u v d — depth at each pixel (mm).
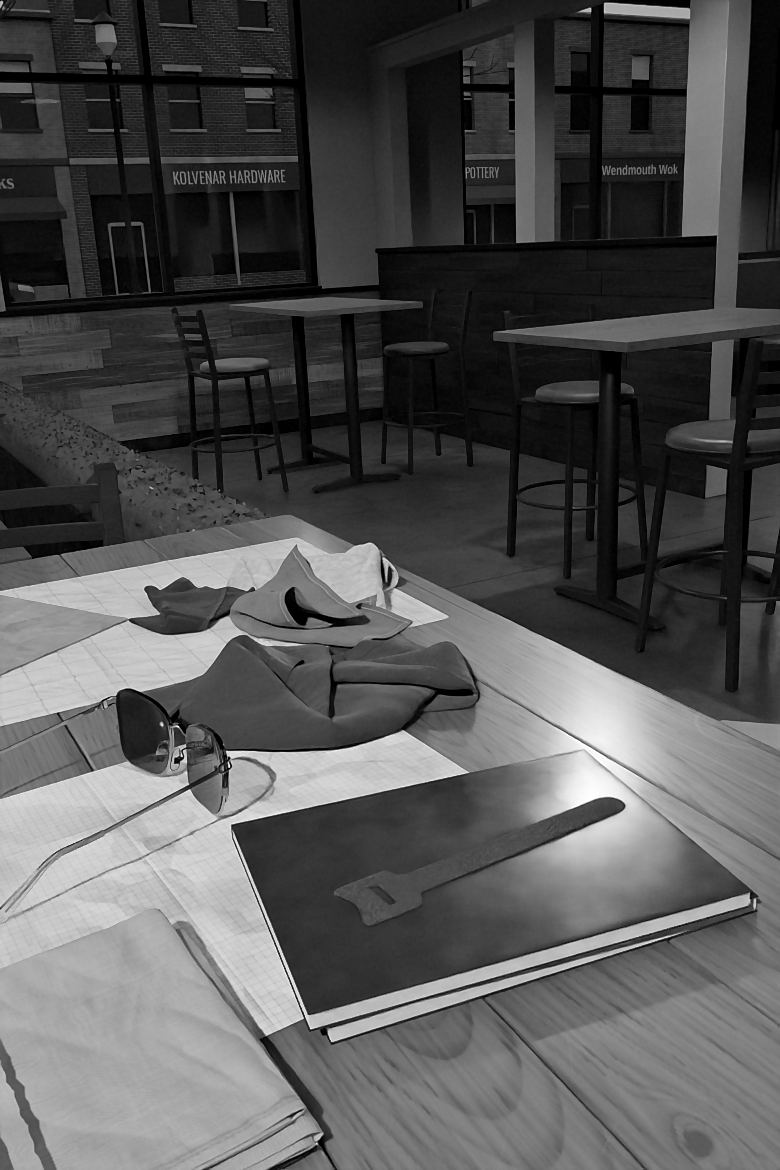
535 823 590
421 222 8265
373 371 8378
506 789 630
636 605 4044
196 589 1080
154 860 609
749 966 499
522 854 563
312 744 719
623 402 4338
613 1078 437
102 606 1053
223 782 633
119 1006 473
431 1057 453
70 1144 402
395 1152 407
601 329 3714
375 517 5524
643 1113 419
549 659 869
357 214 7993
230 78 7325
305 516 5616
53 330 7143
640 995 483
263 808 659
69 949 501
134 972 493
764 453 3155
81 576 1160
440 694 807
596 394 4212
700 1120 414
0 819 662
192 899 570
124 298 7357
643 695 793
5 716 810
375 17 7676
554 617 3962
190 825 644
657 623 3754
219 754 629
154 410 7617
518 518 5364
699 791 655
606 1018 470
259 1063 435
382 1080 442
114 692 845
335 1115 425
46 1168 392
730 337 3482
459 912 517
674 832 576
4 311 6953
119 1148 399
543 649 890
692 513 5294
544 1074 441
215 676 788
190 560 1193
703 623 3828
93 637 968
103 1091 426
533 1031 465
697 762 690
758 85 9521
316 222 7854
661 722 749
